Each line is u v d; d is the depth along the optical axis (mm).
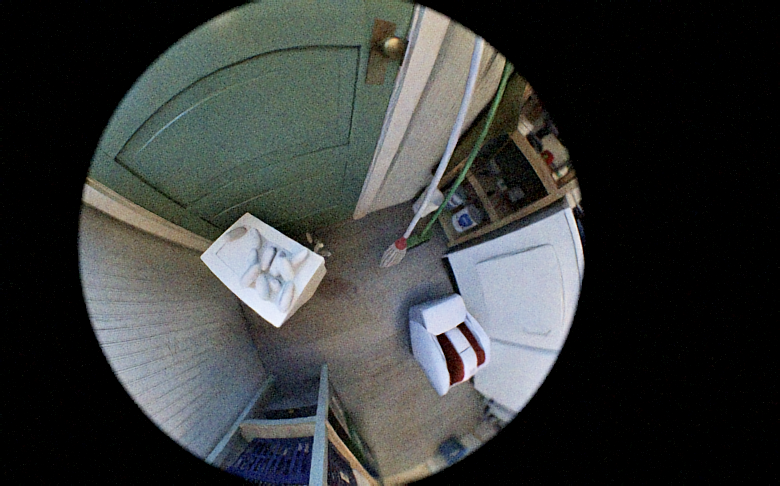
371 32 89
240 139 258
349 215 968
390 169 589
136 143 92
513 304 345
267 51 101
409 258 947
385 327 817
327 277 911
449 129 380
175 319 323
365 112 293
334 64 160
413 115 314
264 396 530
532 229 246
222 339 527
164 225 313
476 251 594
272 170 394
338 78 194
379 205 968
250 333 786
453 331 539
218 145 240
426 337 562
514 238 345
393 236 992
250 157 321
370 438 499
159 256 339
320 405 379
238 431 207
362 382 700
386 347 776
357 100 254
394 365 732
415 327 676
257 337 784
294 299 335
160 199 245
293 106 235
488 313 510
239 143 267
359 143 403
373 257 949
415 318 699
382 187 733
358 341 793
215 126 195
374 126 347
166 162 184
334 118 299
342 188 648
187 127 156
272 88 178
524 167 394
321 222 916
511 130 217
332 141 379
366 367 736
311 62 149
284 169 411
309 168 448
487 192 511
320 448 163
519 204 514
